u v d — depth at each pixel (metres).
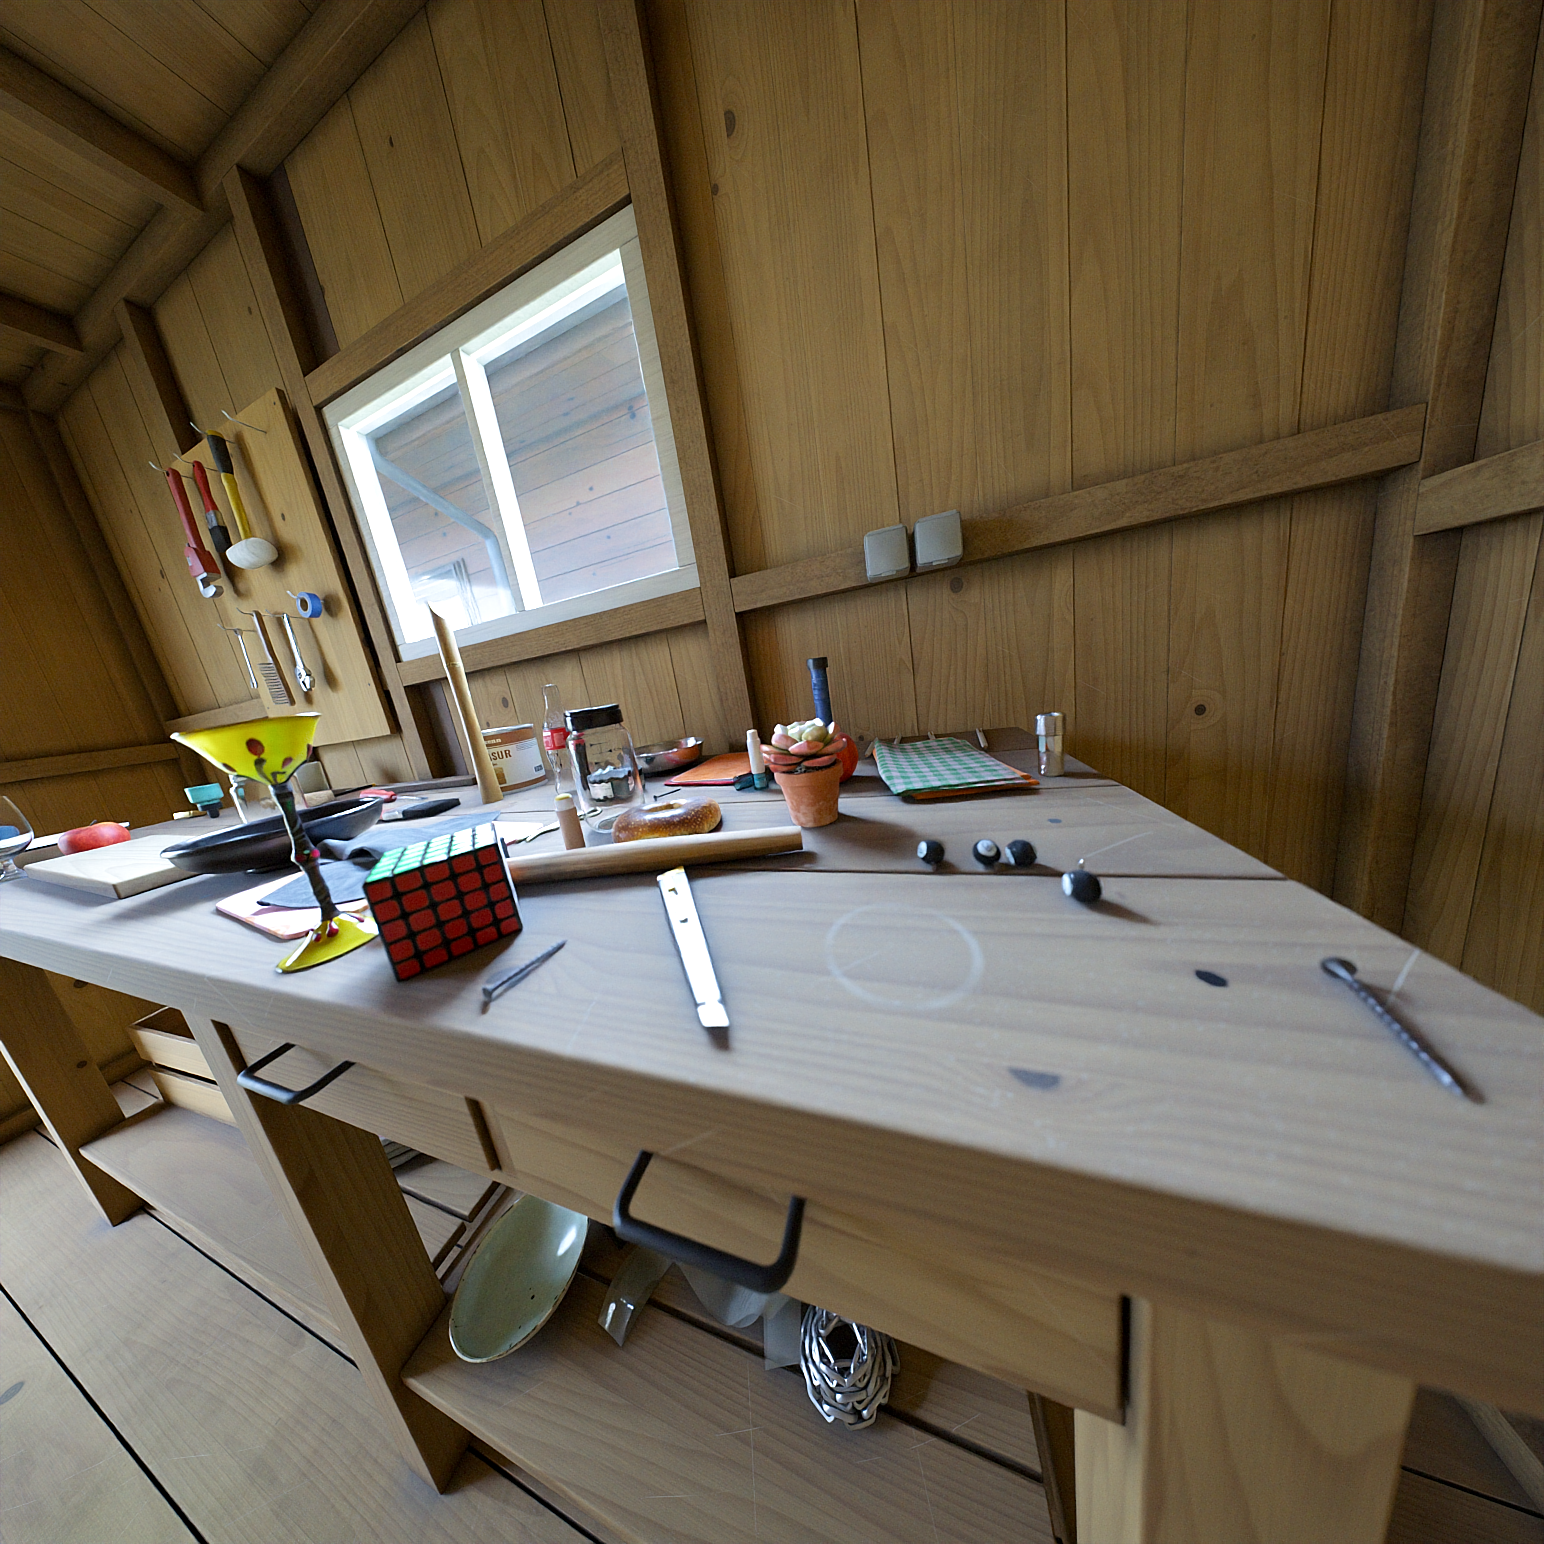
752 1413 0.427
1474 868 0.450
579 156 0.658
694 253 0.636
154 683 1.454
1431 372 0.418
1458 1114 0.099
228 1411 0.616
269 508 1.001
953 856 0.258
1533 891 0.410
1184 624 0.552
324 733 1.143
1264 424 0.488
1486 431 0.411
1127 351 0.511
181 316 1.026
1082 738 0.621
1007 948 0.174
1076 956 0.164
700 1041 0.152
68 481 1.334
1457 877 0.465
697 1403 0.438
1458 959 0.471
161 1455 0.586
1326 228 0.442
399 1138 0.335
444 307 0.749
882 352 0.589
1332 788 0.544
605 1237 0.586
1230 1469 0.148
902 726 0.699
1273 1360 0.134
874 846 0.289
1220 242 0.467
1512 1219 0.082
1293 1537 0.146
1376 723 0.495
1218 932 0.165
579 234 0.655
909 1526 0.359
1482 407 0.412
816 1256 0.201
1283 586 0.514
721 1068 0.140
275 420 0.927
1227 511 0.515
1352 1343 0.087
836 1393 0.416
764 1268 0.169
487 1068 0.174
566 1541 0.481
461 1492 0.522
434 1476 0.515
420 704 1.054
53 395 1.250
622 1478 0.402
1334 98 0.422
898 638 0.669
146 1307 0.751
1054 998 0.147
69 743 1.315
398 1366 0.492
